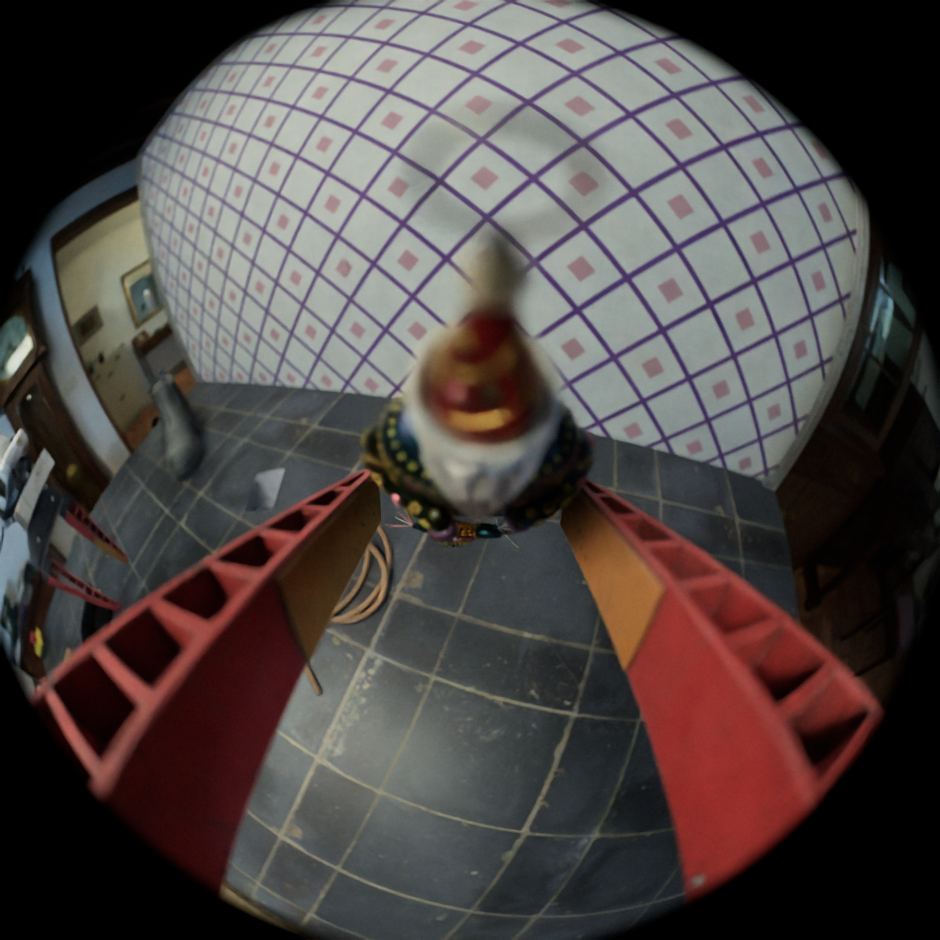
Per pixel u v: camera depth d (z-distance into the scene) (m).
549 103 0.164
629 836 0.119
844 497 0.494
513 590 0.361
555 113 0.175
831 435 0.425
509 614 0.342
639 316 0.356
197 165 0.244
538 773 0.210
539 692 0.276
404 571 0.387
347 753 0.230
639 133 0.156
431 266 0.409
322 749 0.229
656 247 0.273
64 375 0.550
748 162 0.095
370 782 0.206
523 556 0.391
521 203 0.298
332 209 0.359
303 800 0.174
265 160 0.273
